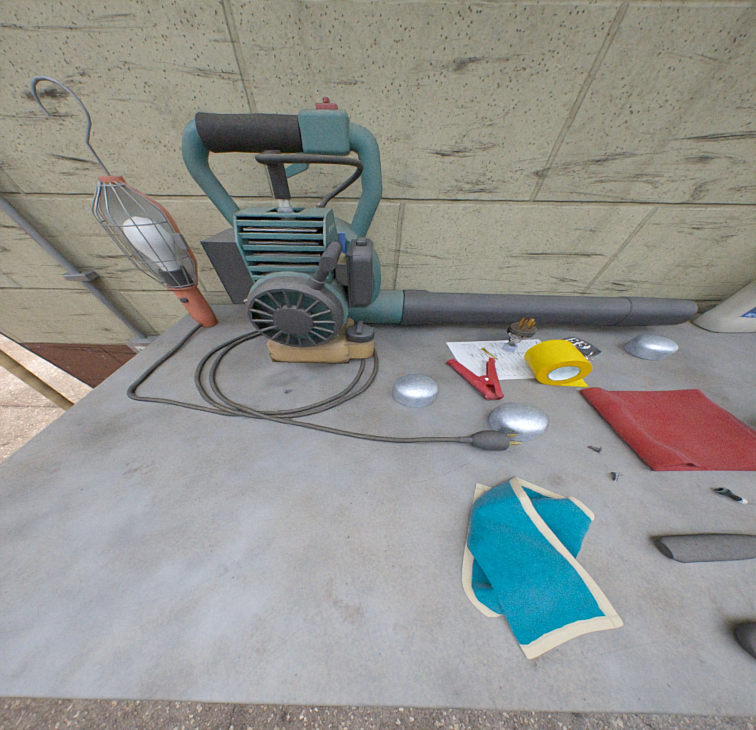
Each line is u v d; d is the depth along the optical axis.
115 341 0.709
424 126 0.337
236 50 0.288
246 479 0.266
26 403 1.265
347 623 0.184
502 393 0.369
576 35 0.275
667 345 0.416
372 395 0.363
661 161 0.362
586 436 0.312
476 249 0.473
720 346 0.472
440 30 0.274
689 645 0.177
